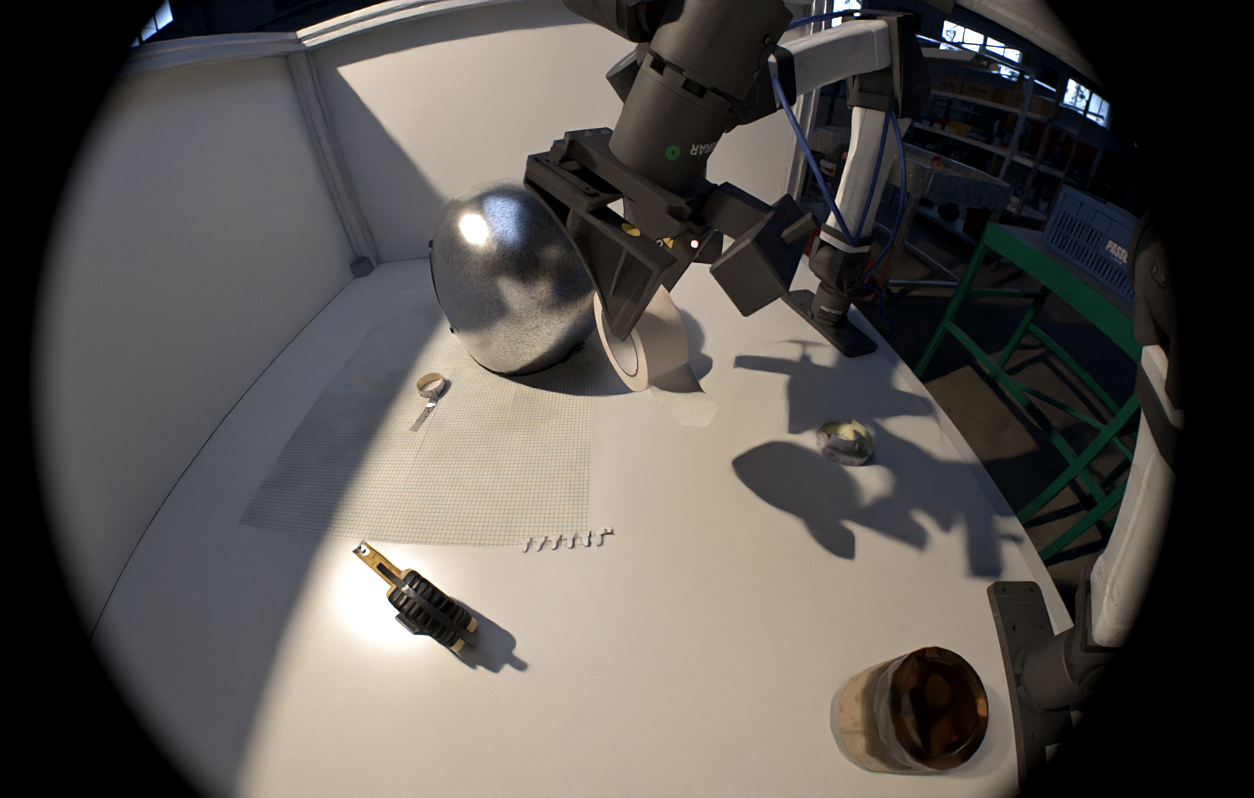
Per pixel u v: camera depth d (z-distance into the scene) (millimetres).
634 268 218
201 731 195
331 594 314
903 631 267
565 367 560
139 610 263
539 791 207
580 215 196
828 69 330
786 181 776
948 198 1673
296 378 572
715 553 342
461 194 446
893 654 255
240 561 330
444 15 572
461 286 433
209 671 238
